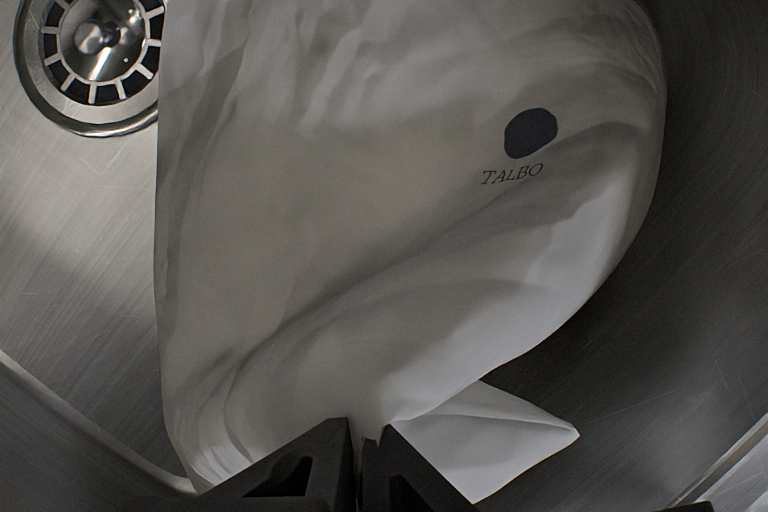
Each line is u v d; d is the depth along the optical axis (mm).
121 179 281
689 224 214
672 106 260
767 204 188
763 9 188
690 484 152
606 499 171
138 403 321
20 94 264
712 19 221
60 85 263
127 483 318
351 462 137
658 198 237
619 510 165
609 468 178
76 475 295
